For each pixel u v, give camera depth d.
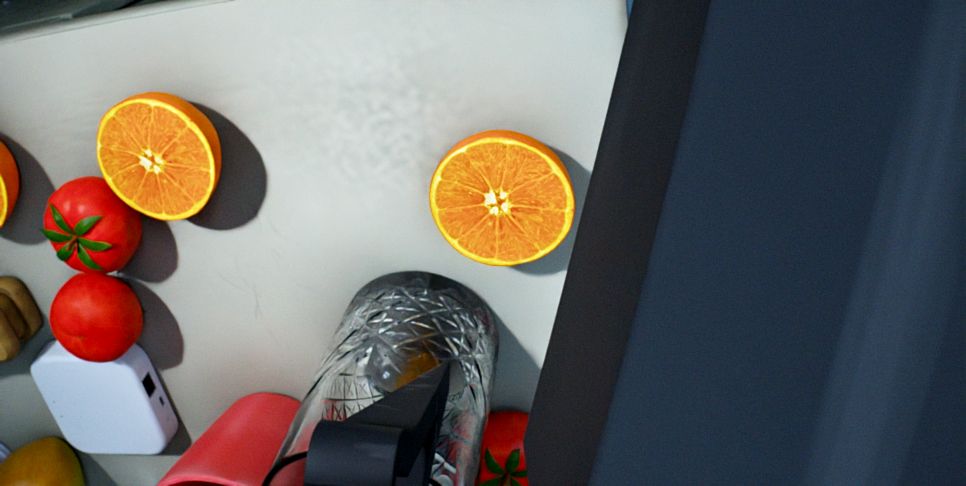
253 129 0.439
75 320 0.459
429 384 0.227
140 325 0.486
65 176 0.469
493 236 0.417
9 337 0.492
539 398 0.053
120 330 0.468
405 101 0.421
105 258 0.443
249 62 0.420
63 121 0.451
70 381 0.523
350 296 0.485
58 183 0.472
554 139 0.421
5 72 0.440
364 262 0.472
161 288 0.501
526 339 0.484
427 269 0.469
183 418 0.555
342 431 0.178
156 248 0.486
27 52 0.432
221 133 0.443
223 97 0.432
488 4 0.391
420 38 0.404
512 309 0.475
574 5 0.386
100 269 0.447
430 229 0.456
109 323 0.463
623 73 0.052
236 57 0.420
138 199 0.434
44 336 0.536
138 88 0.435
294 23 0.407
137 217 0.456
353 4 0.399
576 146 0.421
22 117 0.453
